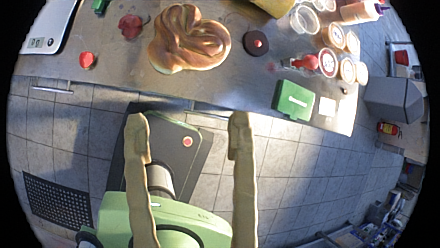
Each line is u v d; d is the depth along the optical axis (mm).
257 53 392
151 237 100
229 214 1406
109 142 1060
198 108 1198
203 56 329
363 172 2004
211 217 509
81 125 982
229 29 373
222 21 365
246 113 171
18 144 790
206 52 322
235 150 155
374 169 2146
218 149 1283
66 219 998
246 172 140
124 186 899
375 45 1756
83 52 267
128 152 141
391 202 2928
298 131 1469
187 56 316
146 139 152
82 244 315
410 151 1432
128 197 116
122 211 372
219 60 341
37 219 890
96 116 1008
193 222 433
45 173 914
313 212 1750
